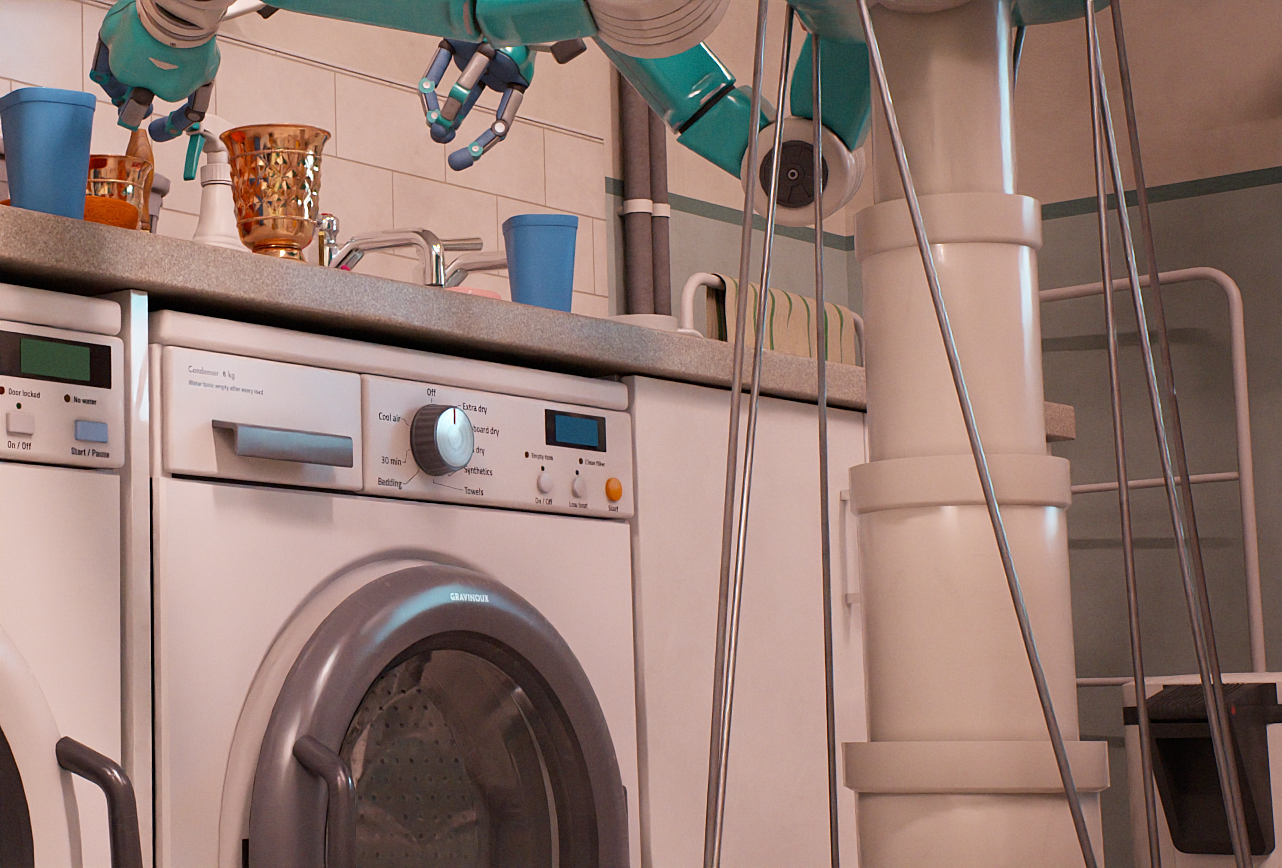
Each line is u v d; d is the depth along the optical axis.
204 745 1.975
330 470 2.099
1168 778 2.825
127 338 1.963
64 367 1.895
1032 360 1.877
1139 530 3.593
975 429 1.744
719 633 1.823
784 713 2.560
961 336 1.861
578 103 3.457
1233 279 3.537
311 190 2.129
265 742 2.000
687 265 3.610
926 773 1.813
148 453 1.963
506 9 1.667
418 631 2.098
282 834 1.970
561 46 2.289
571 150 3.419
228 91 2.949
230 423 1.991
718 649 1.823
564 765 2.251
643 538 2.416
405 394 2.176
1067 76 3.713
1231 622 3.504
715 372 2.491
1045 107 3.730
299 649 2.077
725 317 3.500
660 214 3.495
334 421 2.108
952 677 1.828
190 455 1.984
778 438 2.599
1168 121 3.612
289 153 2.117
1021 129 3.751
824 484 2.081
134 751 1.925
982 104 1.893
